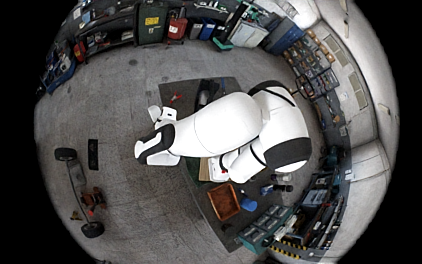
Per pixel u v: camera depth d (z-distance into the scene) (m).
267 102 0.210
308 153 0.146
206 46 2.432
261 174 0.918
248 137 0.186
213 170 0.740
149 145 0.270
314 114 4.075
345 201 1.018
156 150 0.249
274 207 0.797
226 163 0.611
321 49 2.734
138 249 0.642
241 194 0.789
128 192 1.023
